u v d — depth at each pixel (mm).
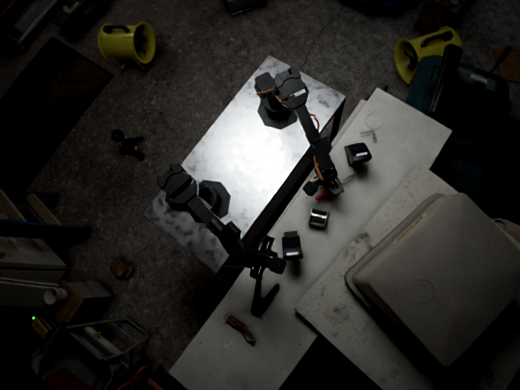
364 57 2594
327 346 2090
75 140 2774
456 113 1608
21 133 2893
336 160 1329
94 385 1604
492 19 2541
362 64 2579
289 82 1020
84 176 2664
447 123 1595
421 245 919
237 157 1421
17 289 1870
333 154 1337
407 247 923
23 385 1729
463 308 859
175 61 2836
